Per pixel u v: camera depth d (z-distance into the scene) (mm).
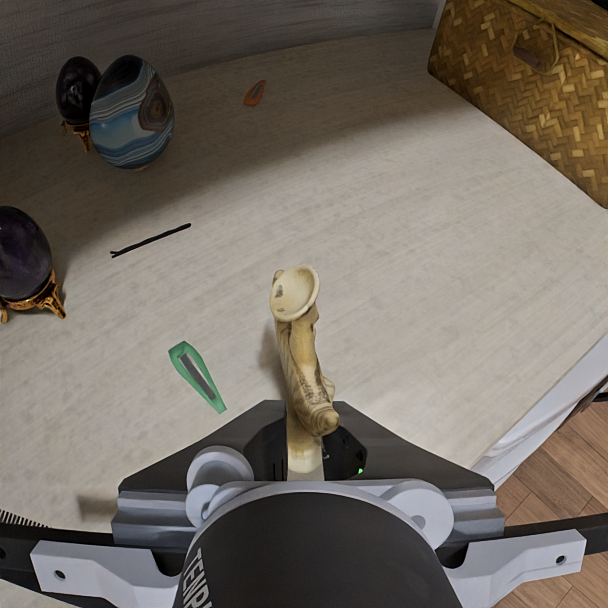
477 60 409
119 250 228
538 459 1160
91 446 170
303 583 57
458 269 310
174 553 87
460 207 346
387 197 326
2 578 119
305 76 387
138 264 228
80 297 203
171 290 229
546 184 402
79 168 245
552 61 364
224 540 68
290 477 202
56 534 78
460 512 119
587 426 1264
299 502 78
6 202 209
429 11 530
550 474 1147
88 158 253
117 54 281
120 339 202
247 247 263
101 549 79
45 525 142
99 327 200
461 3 385
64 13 219
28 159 232
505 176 388
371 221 308
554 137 401
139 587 72
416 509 97
